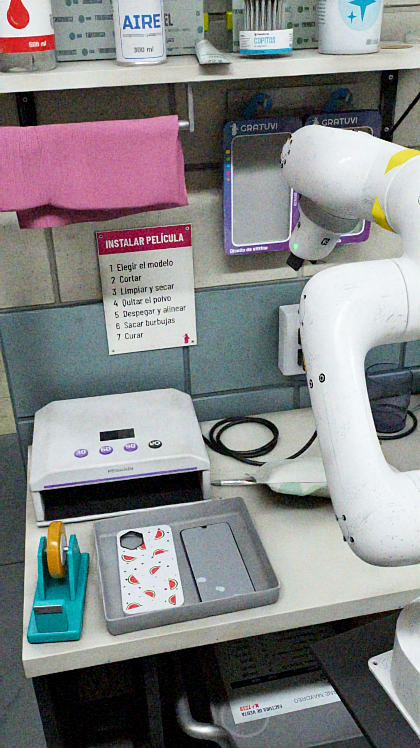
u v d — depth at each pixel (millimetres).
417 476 624
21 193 880
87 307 1158
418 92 1104
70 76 821
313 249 905
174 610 880
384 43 1014
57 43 910
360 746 1091
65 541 945
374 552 605
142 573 951
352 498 607
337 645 818
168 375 1247
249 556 991
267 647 1252
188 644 898
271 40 861
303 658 1229
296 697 1164
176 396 1188
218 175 1101
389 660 792
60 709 1051
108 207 910
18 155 860
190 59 902
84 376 1215
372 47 889
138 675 1339
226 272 1179
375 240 1206
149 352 1219
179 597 912
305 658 1229
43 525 1057
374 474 602
